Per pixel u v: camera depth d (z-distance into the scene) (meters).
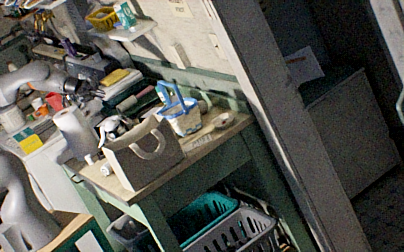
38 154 4.472
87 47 5.221
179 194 3.574
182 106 3.694
